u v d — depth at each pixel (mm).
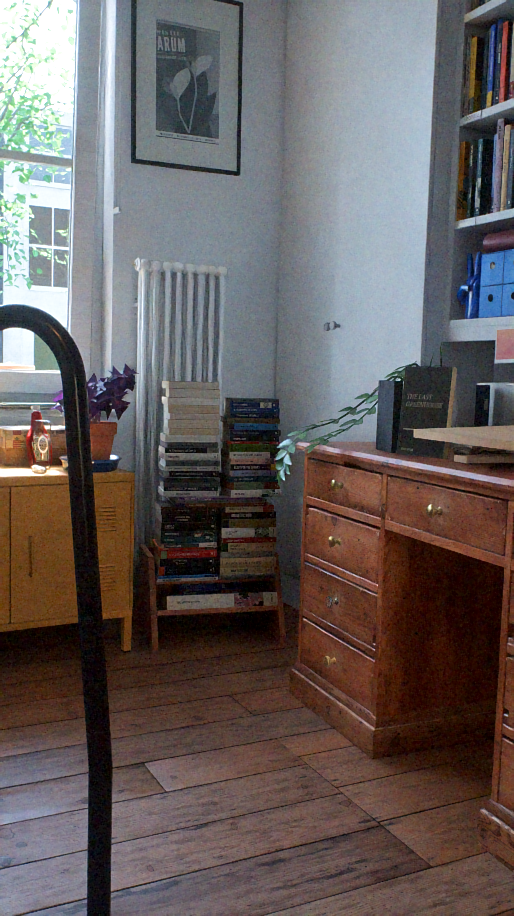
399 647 2186
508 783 1720
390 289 2907
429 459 2078
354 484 2269
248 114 3510
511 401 2595
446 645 2244
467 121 2680
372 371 3001
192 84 3370
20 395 3341
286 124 3552
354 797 1968
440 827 1847
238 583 3234
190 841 1762
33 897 1559
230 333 3570
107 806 916
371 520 2192
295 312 3511
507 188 2545
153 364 3320
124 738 2249
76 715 2390
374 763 2147
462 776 2089
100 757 907
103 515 3119
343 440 3157
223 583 3212
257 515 3089
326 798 1960
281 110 3573
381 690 2177
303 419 3467
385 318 2933
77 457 888
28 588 2742
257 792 1978
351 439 3115
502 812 1730
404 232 2838
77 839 1757
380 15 2919
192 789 1983
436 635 2228
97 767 907
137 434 3362
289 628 3281
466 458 1977
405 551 2164
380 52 2924
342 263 3138
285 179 3567
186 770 2078
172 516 2988
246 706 2492
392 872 1672
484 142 2641
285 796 1963
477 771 2119
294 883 1626
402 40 2825
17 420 3218
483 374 2905
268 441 3059
